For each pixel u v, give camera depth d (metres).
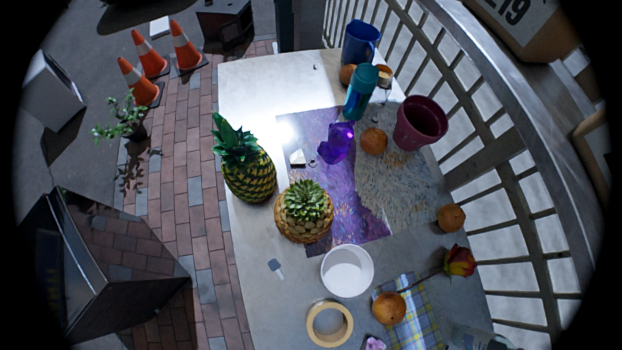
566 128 0.194
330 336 0.439
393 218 0.563
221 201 1.428
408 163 0.629
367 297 0.486
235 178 0.432
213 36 1.991
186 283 1.206
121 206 1.346
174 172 1.479
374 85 0.534
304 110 0.675
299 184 0.380
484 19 0.256
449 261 0.483
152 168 1.477
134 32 1.441
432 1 0.280
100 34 2.123
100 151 1.493
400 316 0.423
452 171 0.662
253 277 0.489
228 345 1.087
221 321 1.141
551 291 0.354
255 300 0.468
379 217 0.562
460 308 0.478
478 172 0.555
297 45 1.320
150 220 1.334
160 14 2.267
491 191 0.539
